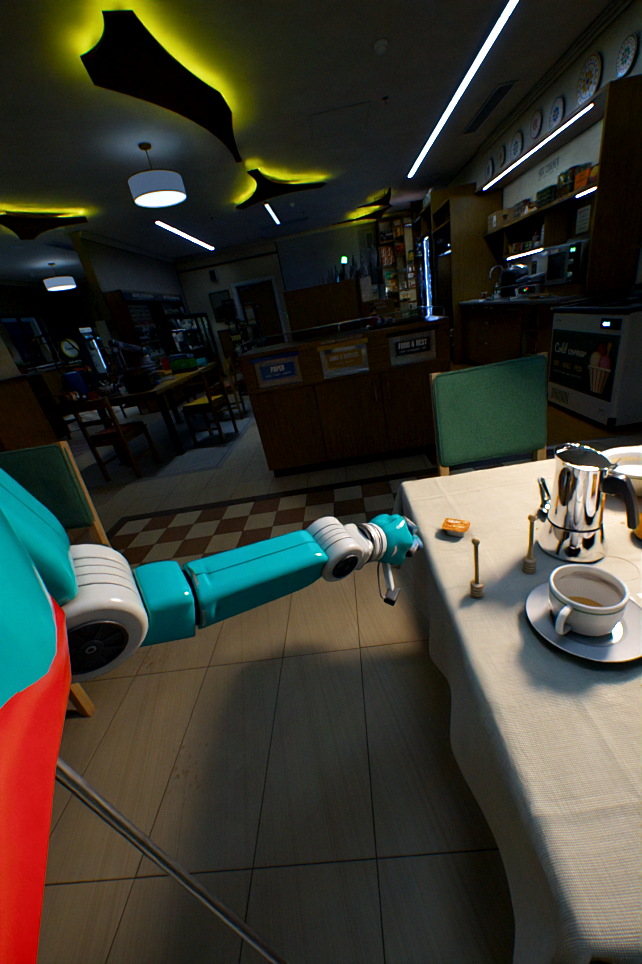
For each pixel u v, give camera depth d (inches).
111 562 13.68
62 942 34.06
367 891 33.58
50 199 175.72
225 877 36.12
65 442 57.16
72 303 379.26
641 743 14.96
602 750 14.98
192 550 91.76
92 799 6.63
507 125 186.55
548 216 151.91
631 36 110.76
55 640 5.49
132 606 12.59
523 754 15.31
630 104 105.31
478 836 35.59
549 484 33.79
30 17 81.85
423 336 103.19
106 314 248.13
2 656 4.50
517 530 28.62
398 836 36.62
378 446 116.53
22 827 3.82
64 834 41.79
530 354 157.16
